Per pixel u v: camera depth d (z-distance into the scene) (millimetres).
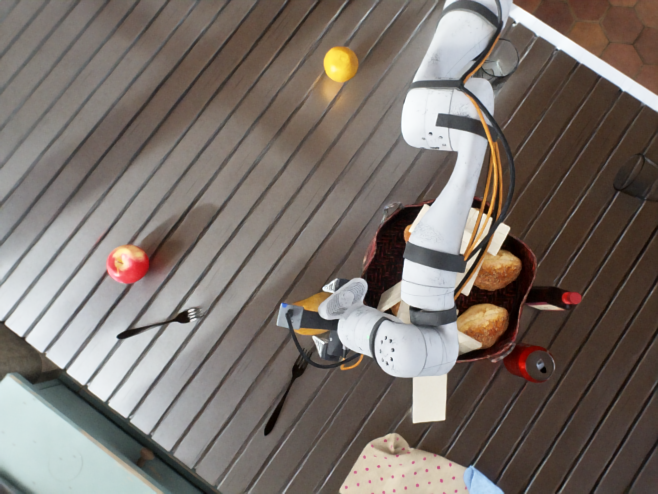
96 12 1095
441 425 975
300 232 1039
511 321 986
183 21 1103
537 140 1053
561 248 1022
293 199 1049
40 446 956
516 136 1054
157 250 1035
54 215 1036
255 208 1047
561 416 977
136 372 990
